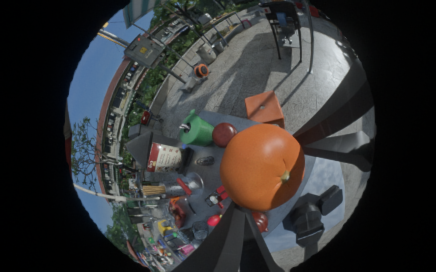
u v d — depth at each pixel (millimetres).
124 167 995
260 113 551
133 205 1910
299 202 197
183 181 411
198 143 363
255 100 596
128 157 1885
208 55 1578
